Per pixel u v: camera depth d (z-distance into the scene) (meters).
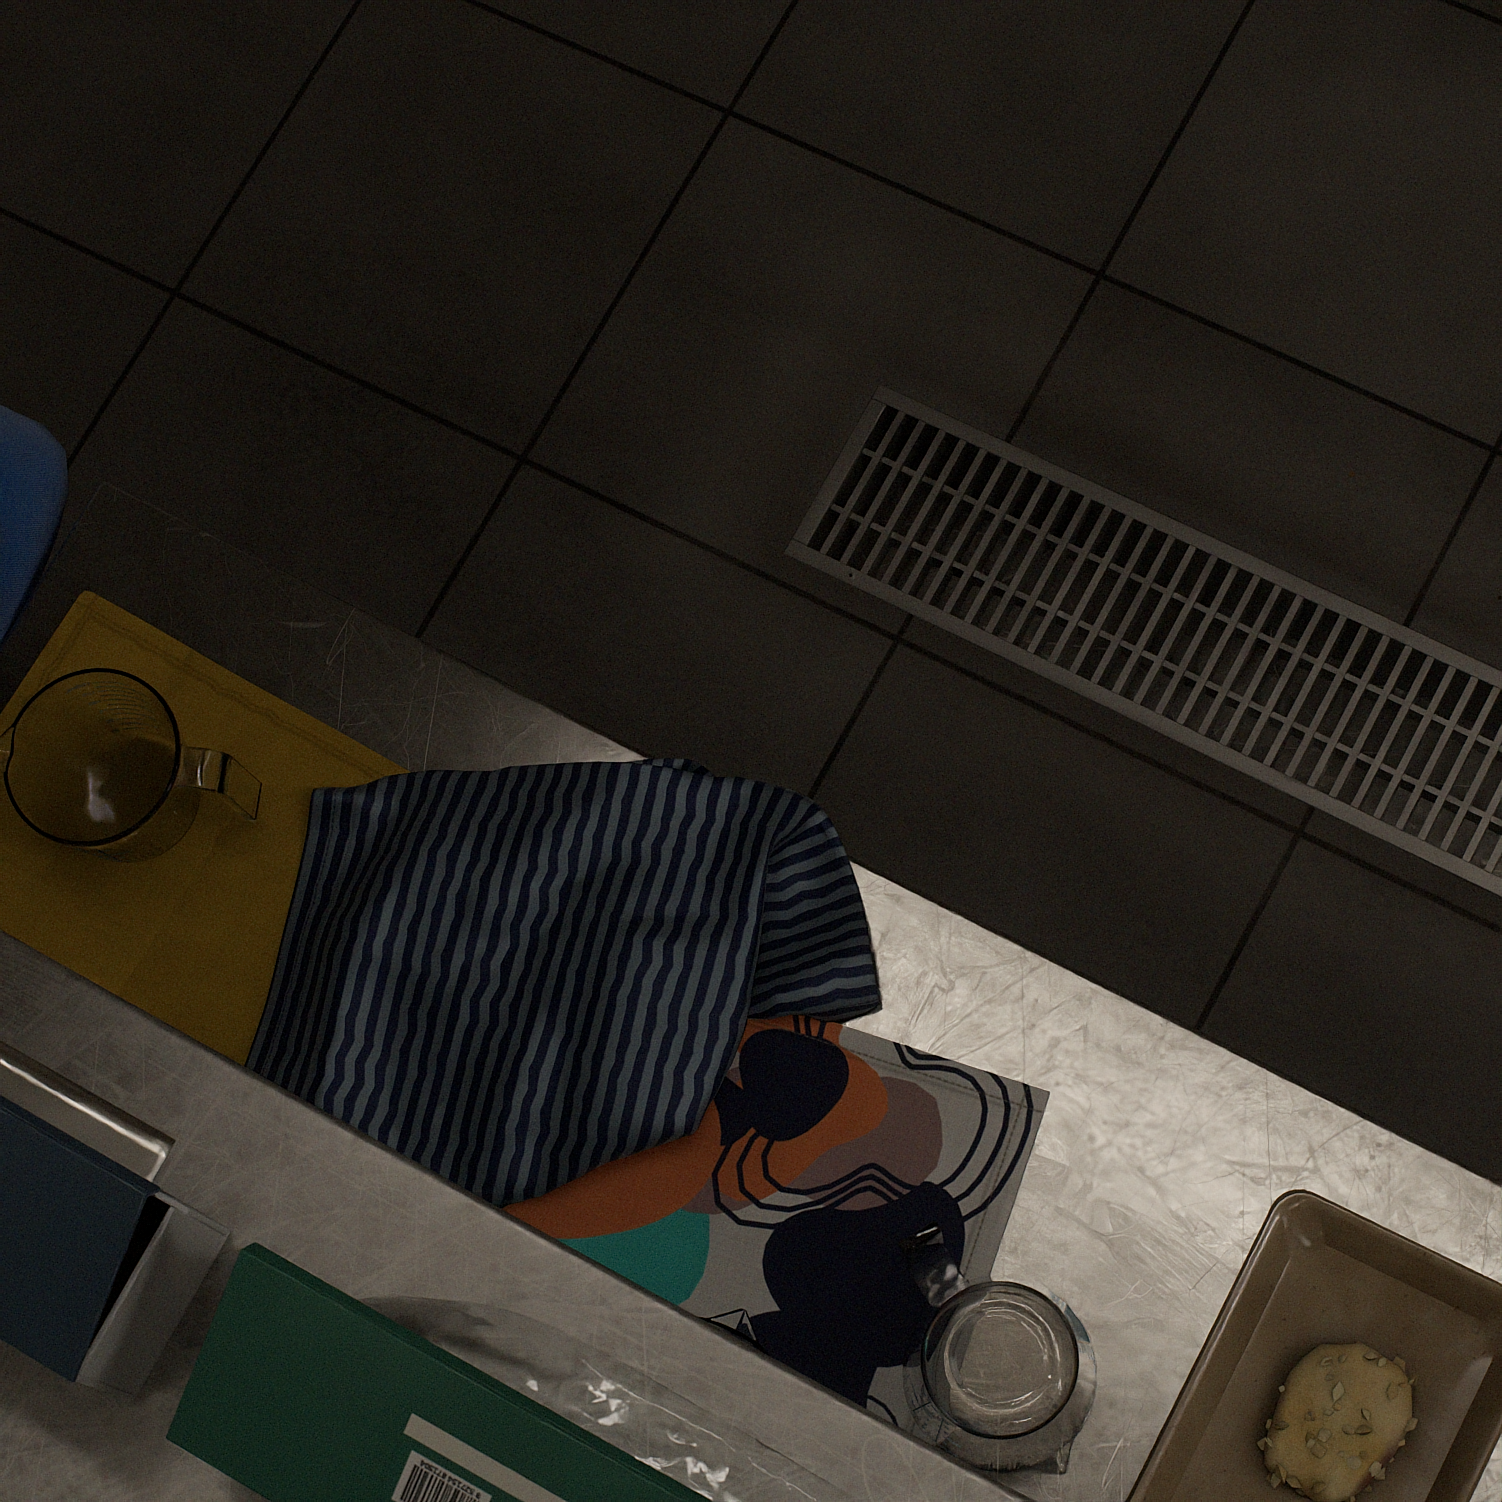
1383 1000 2.089
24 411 2.345
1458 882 2.105
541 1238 0.906
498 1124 1.293
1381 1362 1.227
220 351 2.338
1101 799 2.153
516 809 1.338
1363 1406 1.224
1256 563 2.187
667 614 2.232
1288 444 2.209
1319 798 2.133
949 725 2.182
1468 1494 1.206
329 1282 0.910
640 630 2.231
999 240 2.282
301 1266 0.912
